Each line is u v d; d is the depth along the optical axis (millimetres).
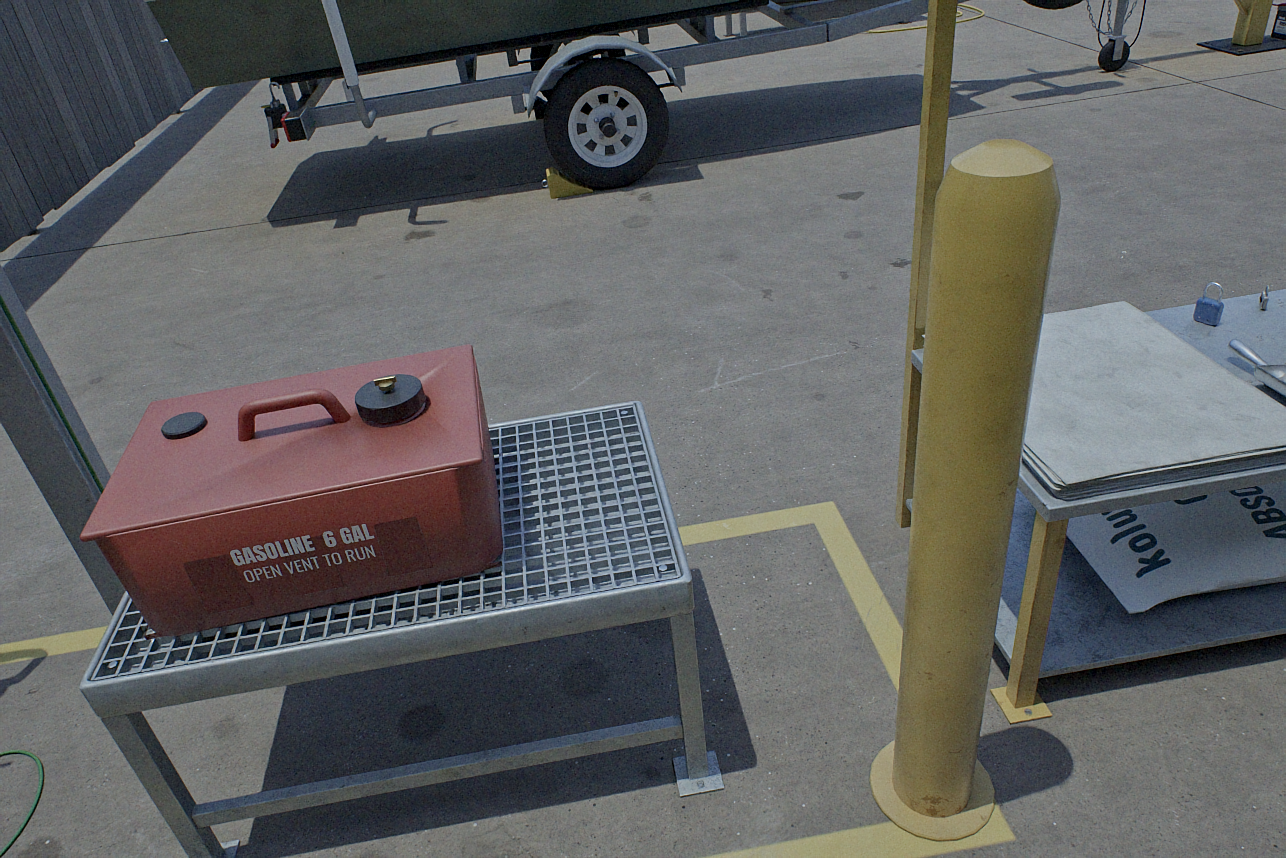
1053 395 1413
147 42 5820
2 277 1448
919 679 1196
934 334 943
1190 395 1373
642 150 3829
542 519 1346
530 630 1206
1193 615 1503
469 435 1204
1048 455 1288
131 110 5419
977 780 1368
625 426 1537
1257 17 4598
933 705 1202
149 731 1248
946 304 910
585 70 3628
